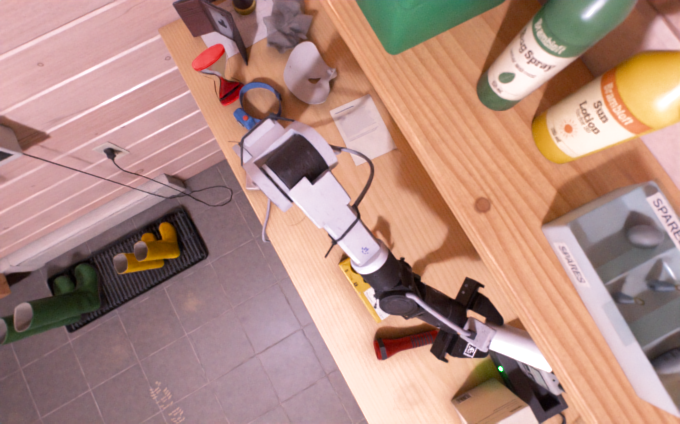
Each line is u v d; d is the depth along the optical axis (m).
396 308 0.386
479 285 0.433
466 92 0.299
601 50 0.288
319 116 0.707
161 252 1.299
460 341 0.424
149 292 1.501
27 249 1.341
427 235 0.668
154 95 0.939
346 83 0.719
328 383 1.442
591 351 0.264
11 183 0.962
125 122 0.986
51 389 1.434
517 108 0.296
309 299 0.647
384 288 0.364
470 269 0.657
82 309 1.320
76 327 1.467
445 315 0.401
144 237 1.460
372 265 0.339
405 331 0.638
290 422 1.417
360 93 0.716
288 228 0.669
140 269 1.285
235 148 0.516
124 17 0.682
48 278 1.462
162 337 1.470
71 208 1.267
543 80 0.238
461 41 0.307
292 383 1.442
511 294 0.276
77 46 0.686
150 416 1.419
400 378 0.624
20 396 1.429
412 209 0.676
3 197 1.001
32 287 1.502
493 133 0.292
